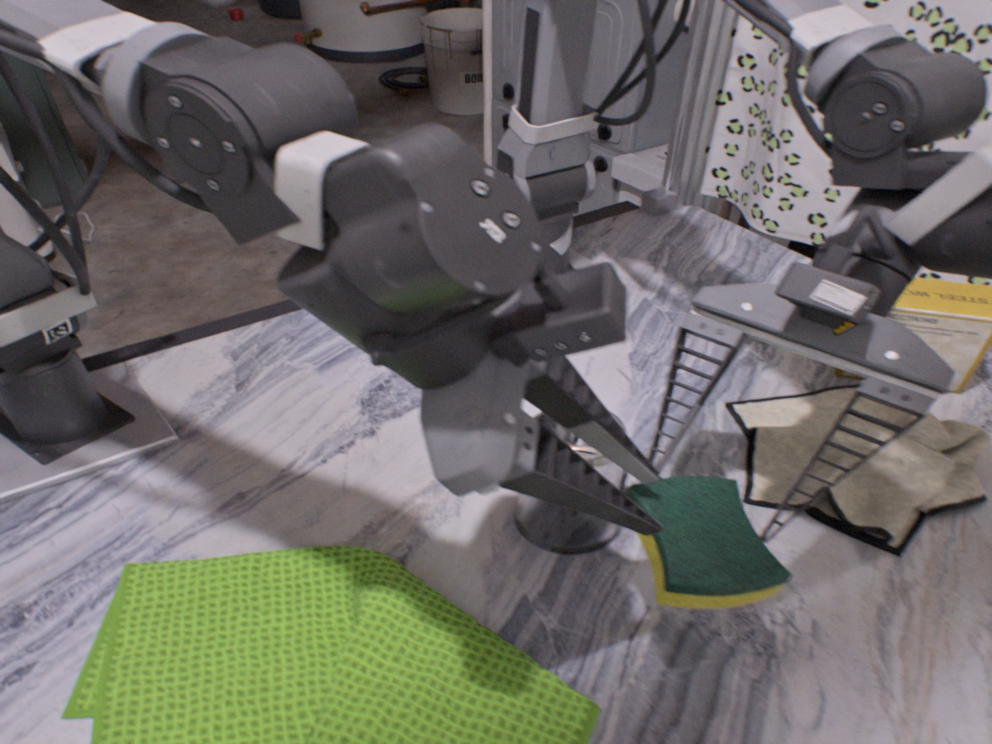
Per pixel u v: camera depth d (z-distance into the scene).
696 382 0.768
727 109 0.990
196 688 0.522
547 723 0.500
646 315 0.856
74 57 0.332
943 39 0.748
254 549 0.614
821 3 0.501
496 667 0.521
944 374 0.479
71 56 0.332
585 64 0.720
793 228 0.969
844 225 0.509
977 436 0.665
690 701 0.519
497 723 0.498
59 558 0.610
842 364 0.508
